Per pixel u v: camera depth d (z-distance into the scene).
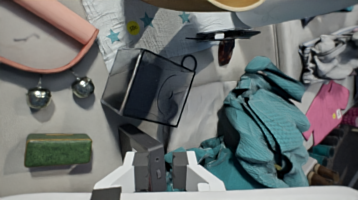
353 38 0.508
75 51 0.263
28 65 0.237
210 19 0.372
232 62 0.420
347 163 2.814
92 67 0.277
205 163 0.361
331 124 0.731
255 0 0.206
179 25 0.339
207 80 0.391
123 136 0.293
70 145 0.249
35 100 0.224
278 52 0.540
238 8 0.186
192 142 0.370
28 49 0.234
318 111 0.663
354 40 0.509
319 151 1.914
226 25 0.395
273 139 0.318
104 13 0.273
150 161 0.232
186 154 0.141
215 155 0.355
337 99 0.740
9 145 0.238
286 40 0.516
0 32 0.220
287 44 0.520
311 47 0.533
